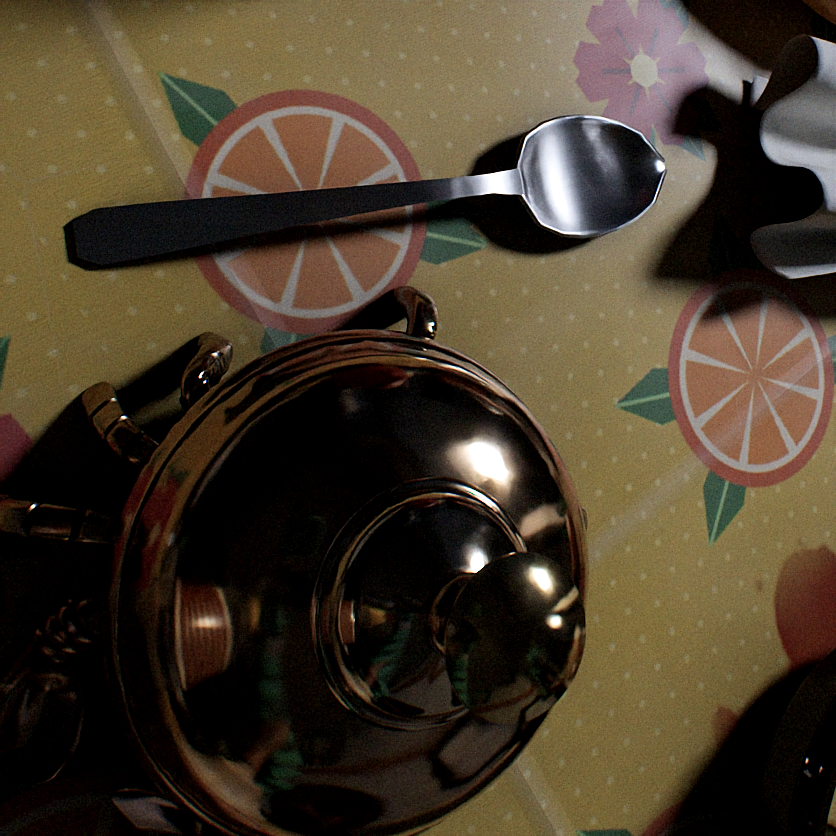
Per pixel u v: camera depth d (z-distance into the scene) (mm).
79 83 209
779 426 286
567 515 196
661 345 270
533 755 232
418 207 242
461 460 182
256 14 231
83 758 188
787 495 283
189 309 212
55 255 201
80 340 201
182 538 166
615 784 241
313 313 225
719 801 254
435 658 160
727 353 281
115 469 200
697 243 282
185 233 209
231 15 228
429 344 207
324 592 163
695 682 257
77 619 176
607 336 262
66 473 195
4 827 181
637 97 281
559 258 259
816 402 294
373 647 158
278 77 230
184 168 217
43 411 195
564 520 195
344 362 188
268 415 176
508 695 142
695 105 291
